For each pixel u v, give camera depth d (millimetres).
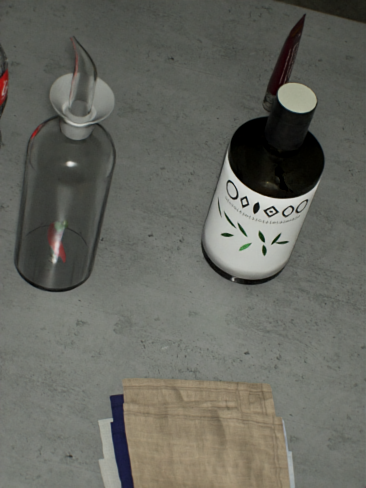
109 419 1116
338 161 1328
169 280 1211
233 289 1217
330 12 2489
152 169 1281
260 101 1356
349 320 1219
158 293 1201
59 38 1359
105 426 1110
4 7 1371
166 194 1267
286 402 1158
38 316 1165
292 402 1159
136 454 1079
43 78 1325
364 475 1129
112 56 1357
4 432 1096
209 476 1085
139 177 1273
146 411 1116
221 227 1178
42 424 1106
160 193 1266
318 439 1142
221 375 1163
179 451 1094
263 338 1192
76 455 1095
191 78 1358
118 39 1372
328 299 1229
